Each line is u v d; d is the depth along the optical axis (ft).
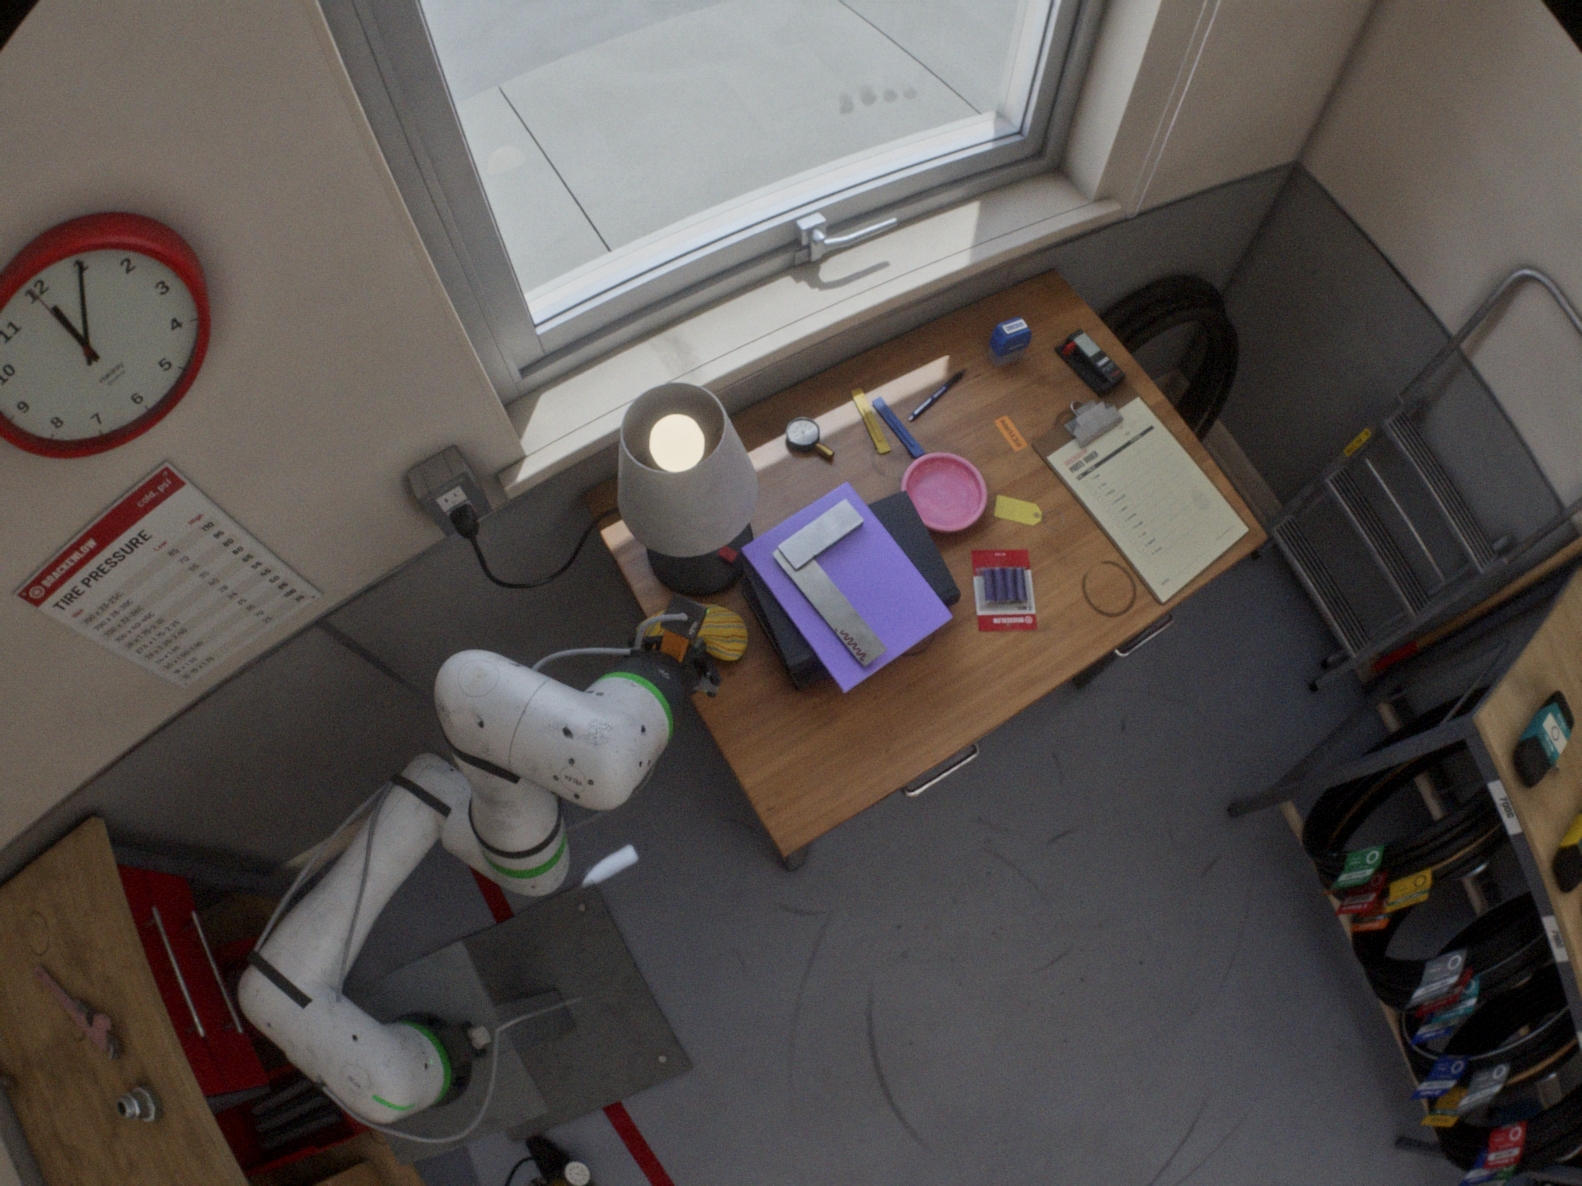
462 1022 3.851
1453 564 5.337
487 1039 3.702
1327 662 6.843
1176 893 6.402
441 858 6.507
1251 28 3.266
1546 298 3.444
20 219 1.313
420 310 2.641
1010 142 3.999
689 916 6.399
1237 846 6.507
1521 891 5.518
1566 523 4.042
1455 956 4.061
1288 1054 5.901
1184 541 4.133
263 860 5.812
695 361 3.867
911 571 3.767
